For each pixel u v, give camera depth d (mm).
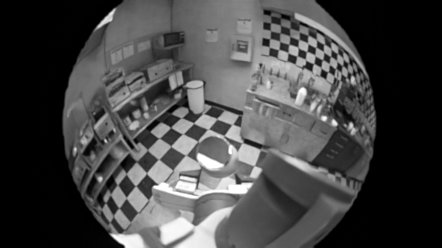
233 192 111
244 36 1247
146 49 1495
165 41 1430
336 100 976
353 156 705
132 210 830
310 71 1146
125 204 856
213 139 155
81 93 505
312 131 1092
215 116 2283
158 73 1522
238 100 2153
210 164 141
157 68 1460
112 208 665
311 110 1027
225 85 2086
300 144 1295
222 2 988
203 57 1904
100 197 665
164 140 1819
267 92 1280
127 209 805
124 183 1118
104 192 809
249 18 1083
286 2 455
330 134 933
